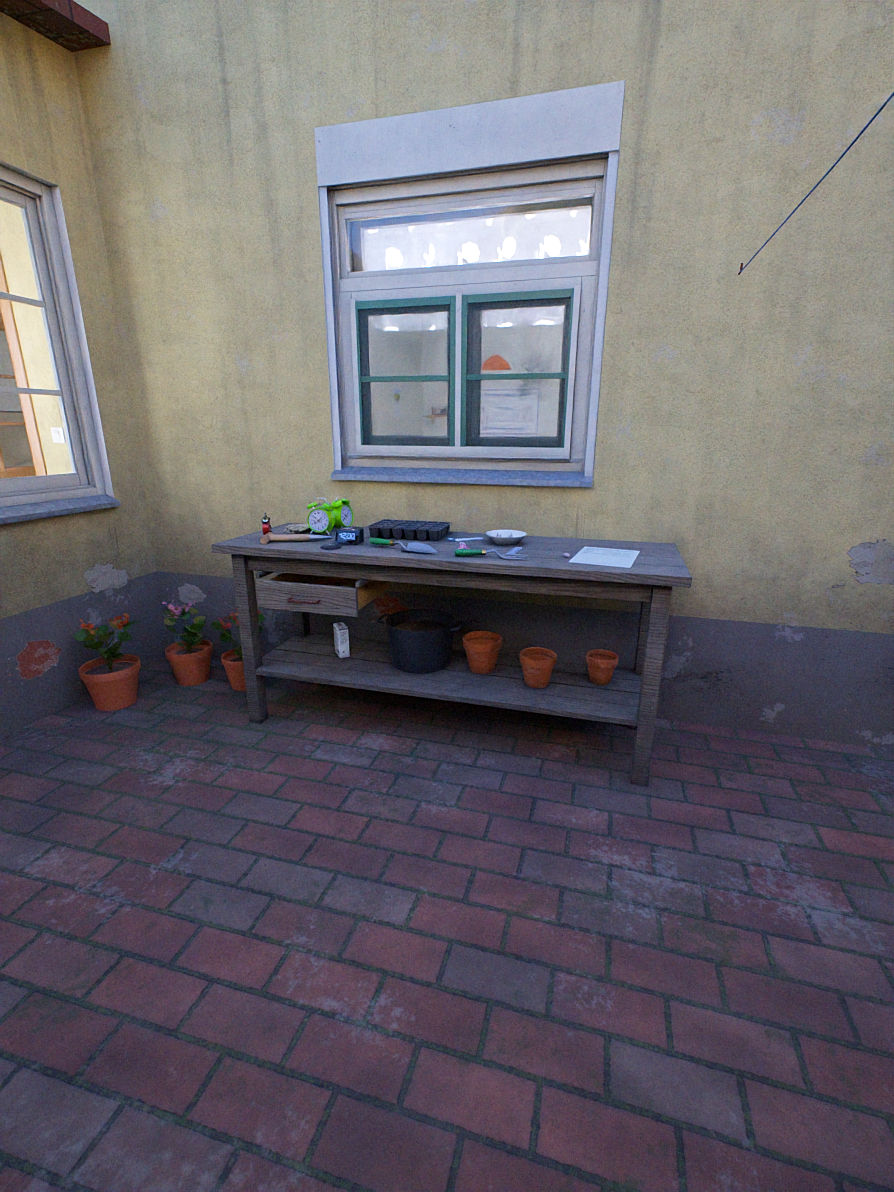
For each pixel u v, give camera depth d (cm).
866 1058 120.9
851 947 146.2
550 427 240.6
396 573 215.6
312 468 271.8
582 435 238.8
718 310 209.1
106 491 284.7
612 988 134.8
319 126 229.1
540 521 248.7
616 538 241.8
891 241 190.7
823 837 184.9
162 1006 130.5
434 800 201.6
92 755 228.9
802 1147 106.1
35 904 158.2
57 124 243.5
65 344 260.1
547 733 246.0
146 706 268.7
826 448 211.9
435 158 220.6
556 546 226.1
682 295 210.9
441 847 179.1
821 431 210.8
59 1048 122.1
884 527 213.9
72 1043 123.0
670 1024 127.0
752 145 193.6
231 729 248.4
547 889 163.2
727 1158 104.3
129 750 232.4
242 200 245.6
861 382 203.5
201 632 318.9
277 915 154.3
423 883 165.1
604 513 240.3
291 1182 100.7
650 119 199.2
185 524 301.3
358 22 215.5
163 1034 124.6
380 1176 101.5
